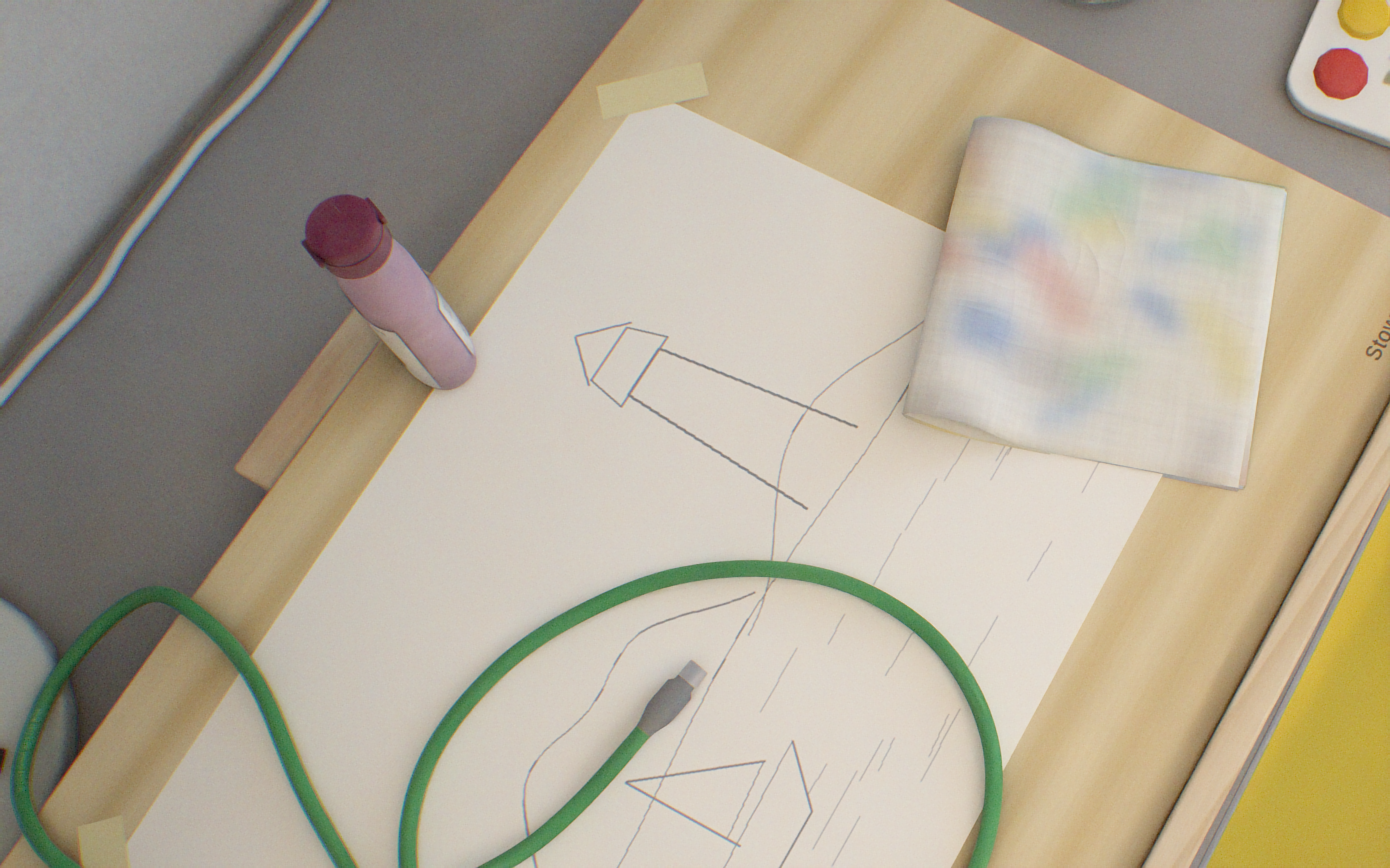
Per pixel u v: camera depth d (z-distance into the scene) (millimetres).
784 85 732
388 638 644
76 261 752
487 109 768
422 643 644
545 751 632
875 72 736
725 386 683
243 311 730
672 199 711
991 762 630
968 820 629
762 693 642
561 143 719
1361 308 706
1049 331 693
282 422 675
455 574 653
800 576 652
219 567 651
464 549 657
